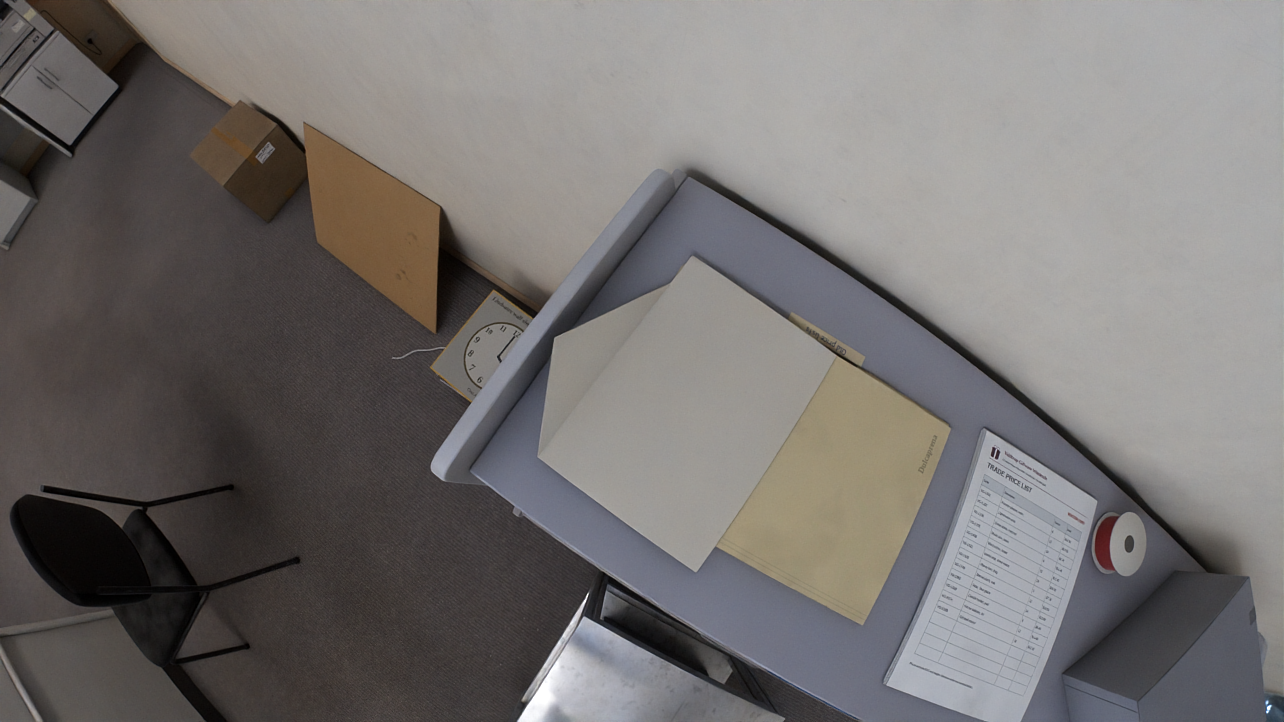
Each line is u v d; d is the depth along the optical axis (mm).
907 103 310
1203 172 180
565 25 446
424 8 533
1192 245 218
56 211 1994
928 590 419
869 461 449
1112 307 313
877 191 408
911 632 408
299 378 1753
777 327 478
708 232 513
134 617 1044
